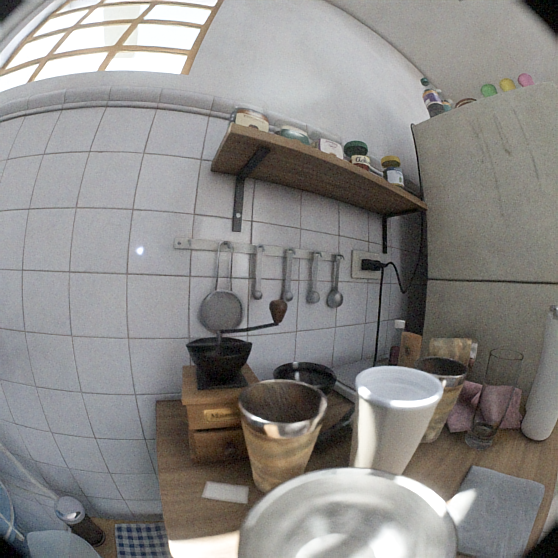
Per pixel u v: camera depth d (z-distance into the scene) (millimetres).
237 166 362
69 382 266
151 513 303
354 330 548
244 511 138
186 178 360
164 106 321
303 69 477
